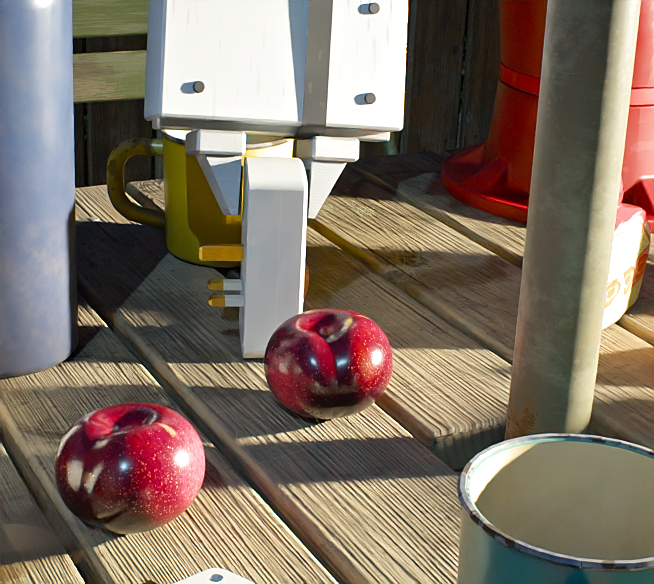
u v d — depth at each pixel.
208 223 0.812
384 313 0.771
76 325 0.695
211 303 0.695
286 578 0.519
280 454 0.611
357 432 0.634
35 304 0.659
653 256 0.884
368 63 0.696
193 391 0.667
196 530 0.548
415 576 0.523
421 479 0.595
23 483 0.577
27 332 0.661
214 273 0.818
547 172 0.565
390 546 0.543
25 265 0.649
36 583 0.506
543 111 0.561
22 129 0.624
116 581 0.511
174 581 0.513
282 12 0.681
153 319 0.749
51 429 0.623
